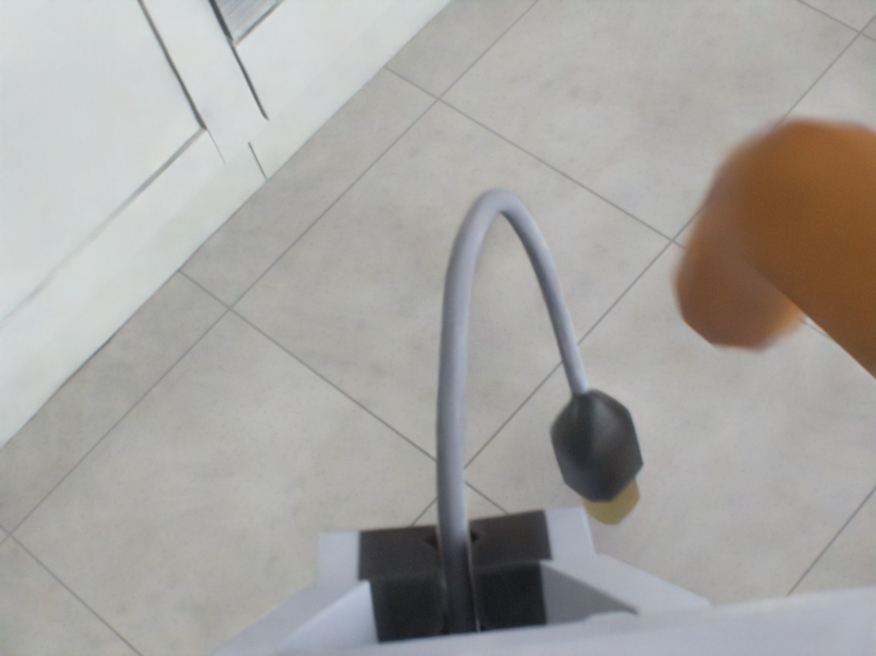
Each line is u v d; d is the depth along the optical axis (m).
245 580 1.795
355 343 1.910
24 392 1.915
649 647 0.175
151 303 1.991
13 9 1.556
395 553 0.222
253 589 1.788
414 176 2.005
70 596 1.825
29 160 1.666
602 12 2.071
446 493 0.224
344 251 1.973
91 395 1.945
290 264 1.979
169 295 1.991
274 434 1.874
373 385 1.880
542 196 1.957
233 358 1.932
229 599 1.788
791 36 2.000
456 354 0.228
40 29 1.592
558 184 1.961
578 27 2.067
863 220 0.057
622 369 1.830
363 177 2.019
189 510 1.848
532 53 2.061
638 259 1.892
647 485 1.760
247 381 1.913
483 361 1.868
